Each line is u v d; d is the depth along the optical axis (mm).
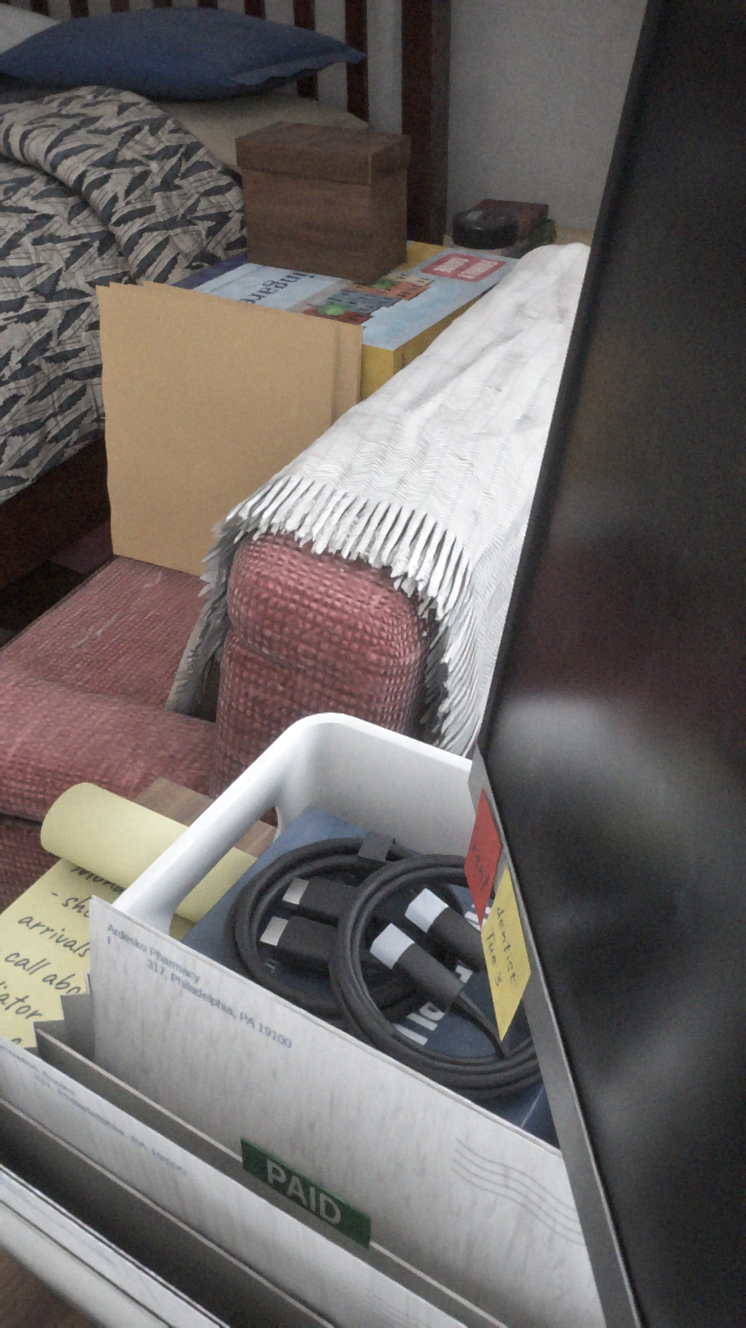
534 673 342
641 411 268
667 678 248
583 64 2363
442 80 2381
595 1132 280
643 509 264
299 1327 358
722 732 222
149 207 1853
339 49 2371
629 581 271
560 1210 343
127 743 984
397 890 465
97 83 2304
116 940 419
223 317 1398
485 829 383
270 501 787
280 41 2261
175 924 597
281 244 1552
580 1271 346
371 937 486
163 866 481
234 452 1478
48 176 1882
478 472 841
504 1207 355
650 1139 248
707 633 230
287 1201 379
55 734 995
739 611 217
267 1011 386
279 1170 372
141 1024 427
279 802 547
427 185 2476
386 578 752
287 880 498
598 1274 271
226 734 864
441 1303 355
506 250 2258
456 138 2589
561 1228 345
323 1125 388
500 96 2488
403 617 751
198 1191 349
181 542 1575
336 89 2682
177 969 404
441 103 2405
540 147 2499
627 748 269
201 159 1969
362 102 2490
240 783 521
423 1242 381
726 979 217
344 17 2582
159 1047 425
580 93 2396
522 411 917
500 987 358
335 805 581
